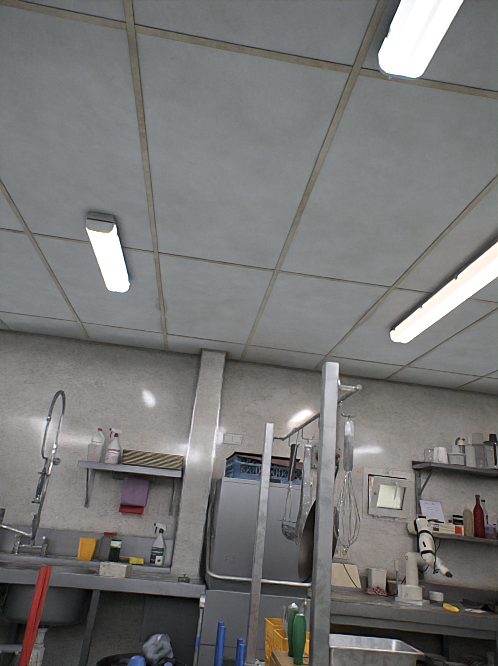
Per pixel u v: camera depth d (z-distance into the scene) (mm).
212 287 2813
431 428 4137
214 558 2932
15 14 1339
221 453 3851
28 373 3867
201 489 3555
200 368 3847
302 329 3293
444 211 1946
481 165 1691
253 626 1630
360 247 2254
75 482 3651
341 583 3533
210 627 2807
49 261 2710
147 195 2033
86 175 1957
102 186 2014
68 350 3966
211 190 1964
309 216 2064
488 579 3799
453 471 4015
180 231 2278
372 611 2940
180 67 1436
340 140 1642
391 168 1744
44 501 3584
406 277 2478
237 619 2837
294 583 2862
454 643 3623
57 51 1432
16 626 3273
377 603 2963
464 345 3276
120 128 1693
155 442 3815
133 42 1372
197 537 3448
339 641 1661
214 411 3751
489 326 2946
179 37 1344
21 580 2768
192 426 3692
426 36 1182
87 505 3604
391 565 3741
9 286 3100
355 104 1498
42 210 2231
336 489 3872
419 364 3737
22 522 3523
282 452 3913
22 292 3171
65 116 1668
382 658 1535
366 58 1351
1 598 3361
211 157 1782
